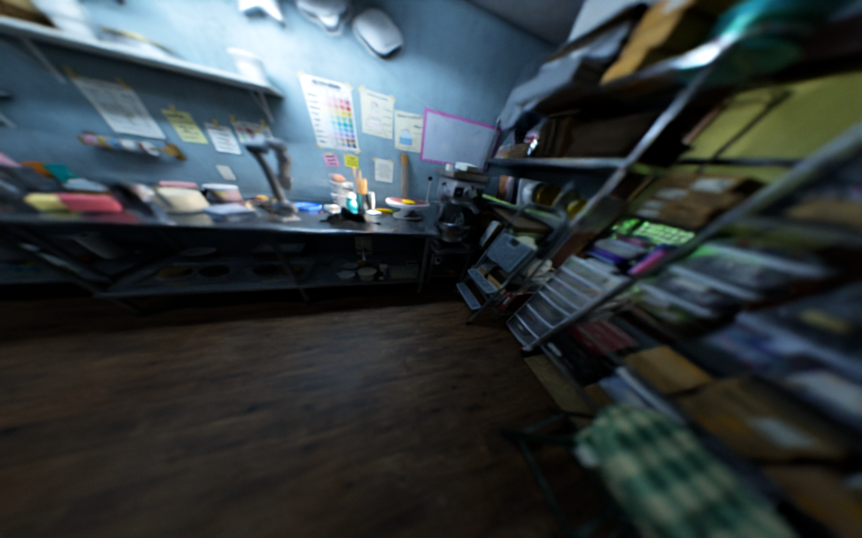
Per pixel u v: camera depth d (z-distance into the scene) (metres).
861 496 0.425
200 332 1.200
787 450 0.500
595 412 1.113
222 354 1.101
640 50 0.667
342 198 1.430
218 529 0.615
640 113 0.994
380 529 0.659
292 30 0.952
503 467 0.846
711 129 0.862
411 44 1.081
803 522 0.545
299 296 1.615
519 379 1.233
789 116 0.701
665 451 0.518
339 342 1.281
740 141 0.797
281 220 1.081
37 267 1.167
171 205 0.904
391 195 1.723
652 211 0.807
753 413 0.544
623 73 0.717
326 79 1.102
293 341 1.239
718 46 0.515
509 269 1.239
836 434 0.482
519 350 1.416
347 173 1.500
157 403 0.868
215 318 1.306
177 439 0.777
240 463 0.745
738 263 0.571
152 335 1.140
